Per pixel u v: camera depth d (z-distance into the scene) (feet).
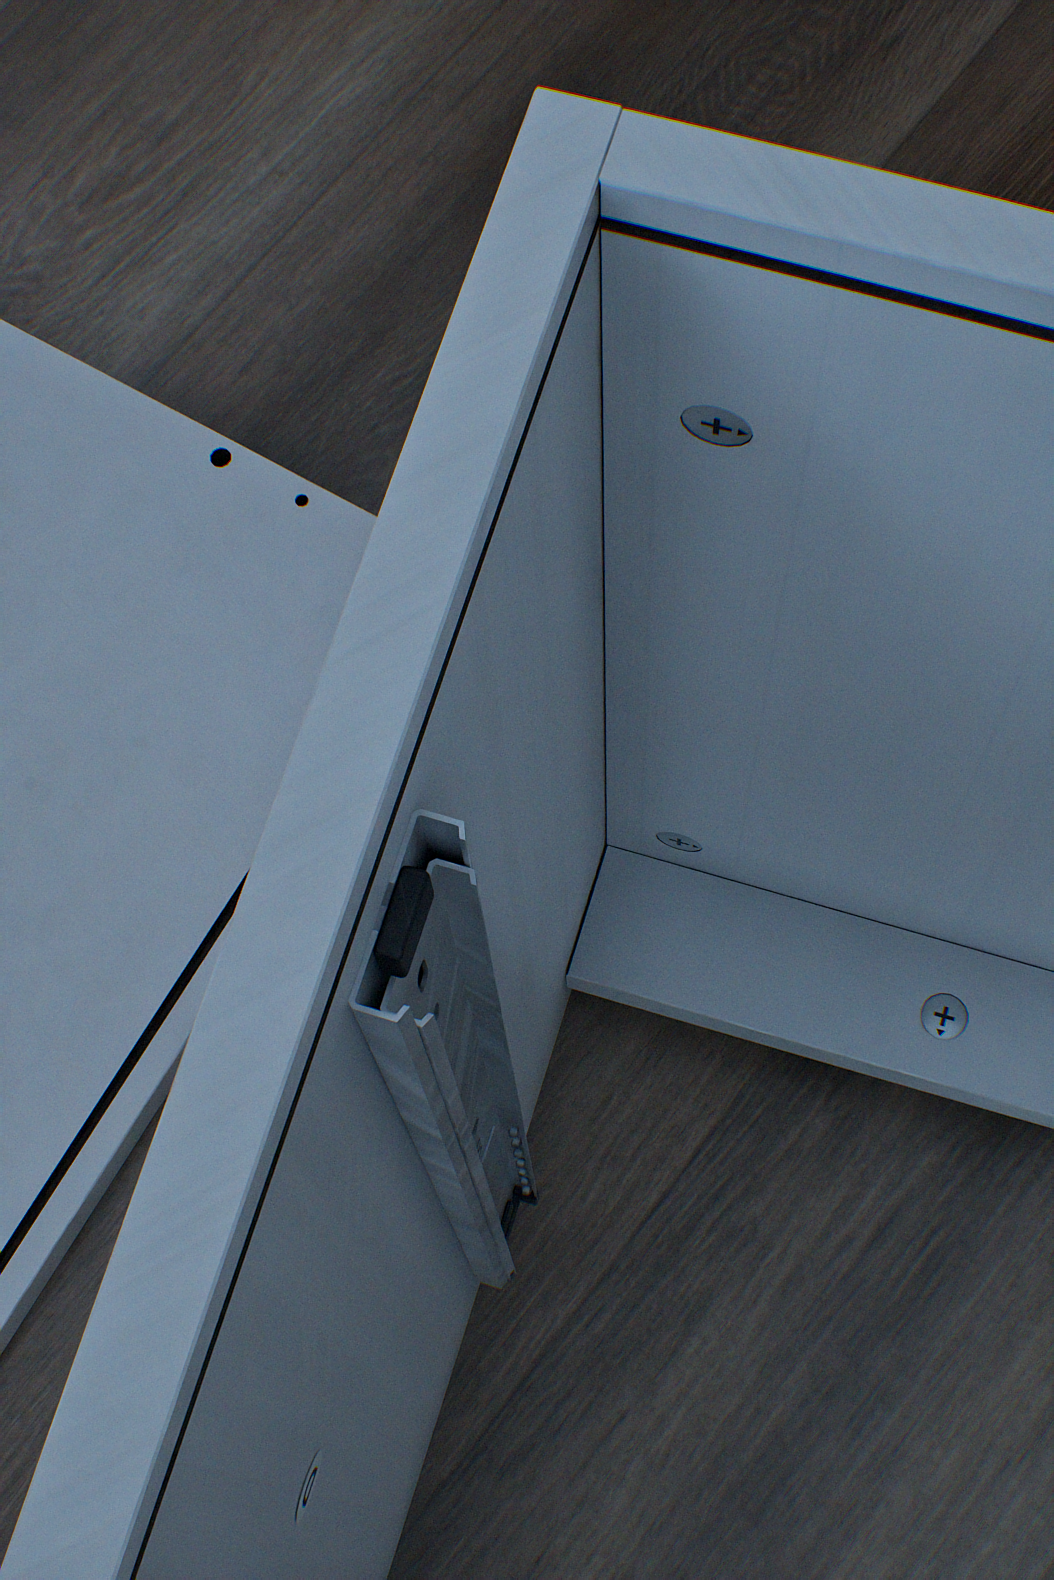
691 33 2.795
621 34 2.800
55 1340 2.285
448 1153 1.495
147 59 2.825
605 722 1.974
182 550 2.525
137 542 2.531
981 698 1.673
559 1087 2.349
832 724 1.813
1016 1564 2.161
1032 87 2.743
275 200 2.740
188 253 2.721
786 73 2.767
